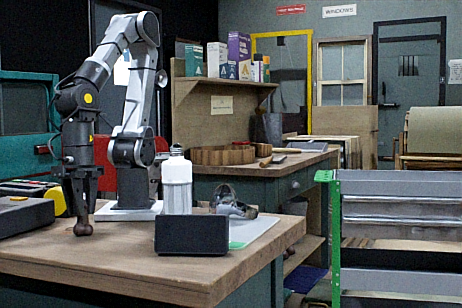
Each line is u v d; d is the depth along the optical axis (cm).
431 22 590.2
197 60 254.2
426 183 202.7
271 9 726.3
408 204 205.1
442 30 585.7
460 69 626.4
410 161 421.2
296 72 717.3
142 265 78.1
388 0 656.8
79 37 495.2
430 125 406.1
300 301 281.1
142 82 113.7
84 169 97.2
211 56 274.4
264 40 734.4
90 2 508.4
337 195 210.1
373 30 619.5
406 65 653.3
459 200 198.5
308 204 348.2
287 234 99.4
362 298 245.4
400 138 434.7
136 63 115.5
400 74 657.3
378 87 621.9
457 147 395.3
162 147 453.9
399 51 608.1
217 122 298.3
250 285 95.8
